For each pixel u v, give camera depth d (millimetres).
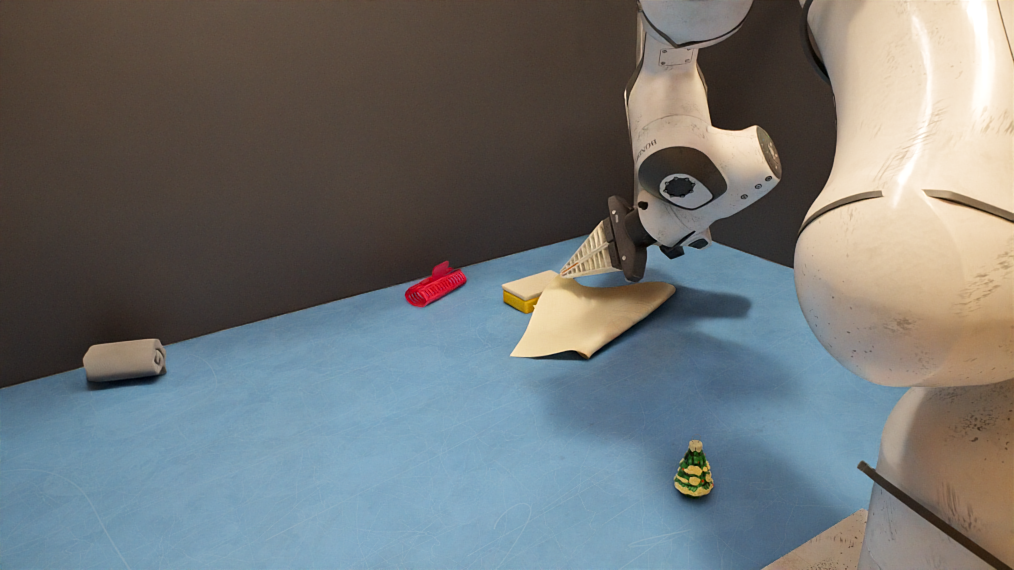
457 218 1284
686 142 833
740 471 751
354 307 1182
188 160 1027
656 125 856
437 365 990
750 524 679
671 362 965
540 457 790
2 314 967
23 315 980
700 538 666
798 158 1173
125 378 971
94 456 835
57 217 965
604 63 1344
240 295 1125
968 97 309
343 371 989
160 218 1032
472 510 717
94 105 948
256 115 1056
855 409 843
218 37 998
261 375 990
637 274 1008
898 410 419
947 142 302
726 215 925
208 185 1051
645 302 1073
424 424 860
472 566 649
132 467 812
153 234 1033
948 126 306
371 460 801
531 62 1264
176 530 713
